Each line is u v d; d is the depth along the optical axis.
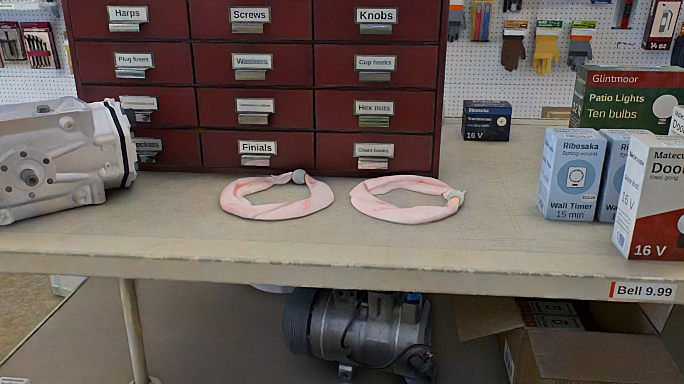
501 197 0.921
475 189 0.955
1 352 1.904
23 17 3.296
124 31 0.928
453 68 3.182
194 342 1.135
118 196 0.925
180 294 1.304
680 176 0.676
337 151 0.992
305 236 0.785
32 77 3.422
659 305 0.930
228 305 1.261
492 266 0.703
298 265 0.707
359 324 0.954
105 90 0.990
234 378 1.034
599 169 0.803
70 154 0.841
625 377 0.832
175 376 1.039
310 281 0.714
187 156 1.021
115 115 0.885
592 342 0.899
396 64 0.928
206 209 0.875
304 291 1.009
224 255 0.731
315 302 0.996
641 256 0.717
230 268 0.718
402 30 0.910
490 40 3.111
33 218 0.843
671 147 0.665
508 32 3.012
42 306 2.166
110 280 1.363
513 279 0.688
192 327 1.183
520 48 3.039
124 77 0.956
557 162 0.804
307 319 0.977
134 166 0.904
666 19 2.905
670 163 0.672
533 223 0.826
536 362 0.864
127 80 0.980
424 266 0.699
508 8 2.988
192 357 1.091
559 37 3.073
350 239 0.776
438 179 1.001
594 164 0.801
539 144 1.203
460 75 3.193
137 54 0.960
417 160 0.985
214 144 1.008
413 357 0.931
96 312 1.235
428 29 0.905
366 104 0.956
